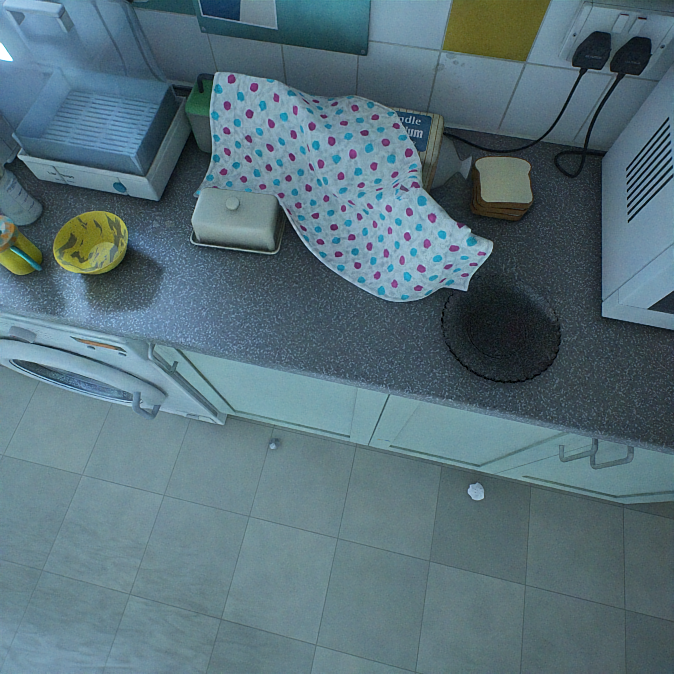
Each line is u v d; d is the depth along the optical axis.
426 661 1.349
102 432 1.622
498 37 0.770
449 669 1.340
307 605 1.408
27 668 1.354
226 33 0.866
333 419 1.226
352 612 1.399
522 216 0.860
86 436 1.617
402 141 0.767
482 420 0.907
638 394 0.725
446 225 0.663
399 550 1.464
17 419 1.644
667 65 0.751
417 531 1.485
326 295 0.800
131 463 1.579
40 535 1.494
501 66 0.814
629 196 0.750
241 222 0.787
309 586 1.428
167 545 1.478
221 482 1.551
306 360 0.754
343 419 1.197
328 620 1.392
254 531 1.491
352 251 0.828
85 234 0.828
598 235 0.841
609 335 0.764
